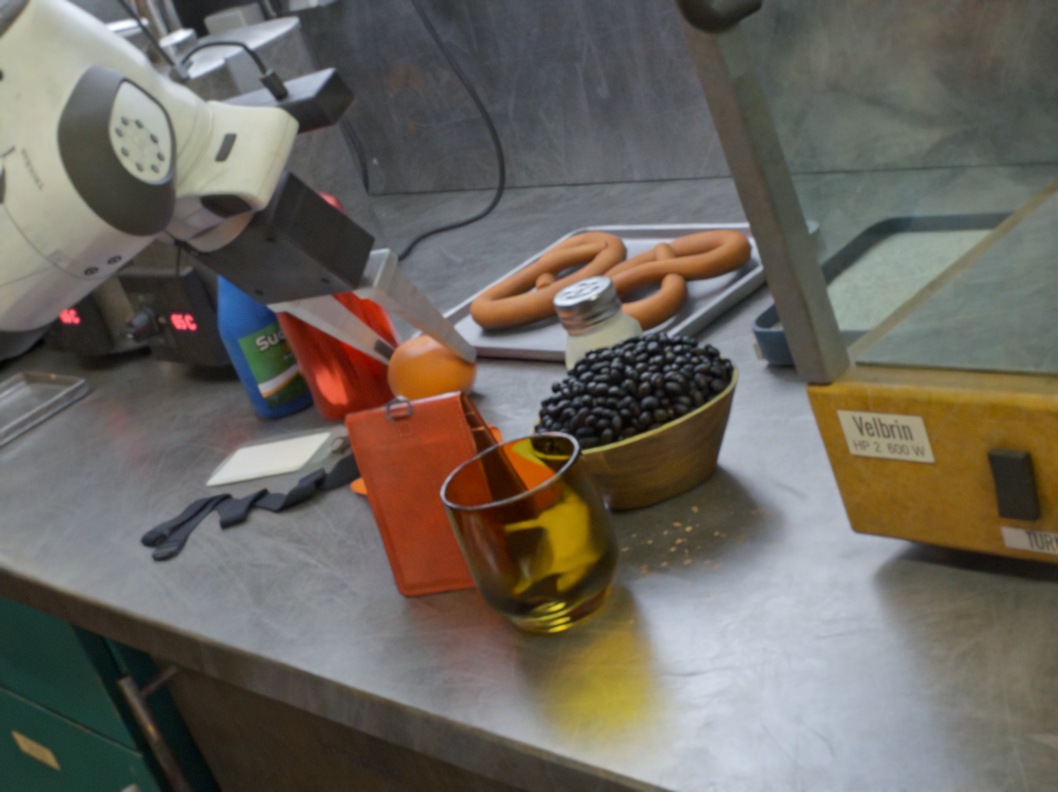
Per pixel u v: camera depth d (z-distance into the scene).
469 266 1.574
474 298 1.438
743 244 1.293
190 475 1.340
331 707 0.974
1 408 1.711
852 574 0.863
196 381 1.558
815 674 0.796
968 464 0.786
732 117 0.782
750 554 0.919
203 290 1.478
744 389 1.113
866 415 0.817
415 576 1.009
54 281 0.995
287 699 1.015
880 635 0.805
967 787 0.683
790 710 0.777
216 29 1.956
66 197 0.960
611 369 1.008
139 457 1.424
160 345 1.558
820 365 0.824
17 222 0.973
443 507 0.988
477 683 0.899
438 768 1.039
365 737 1.095
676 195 1.544
